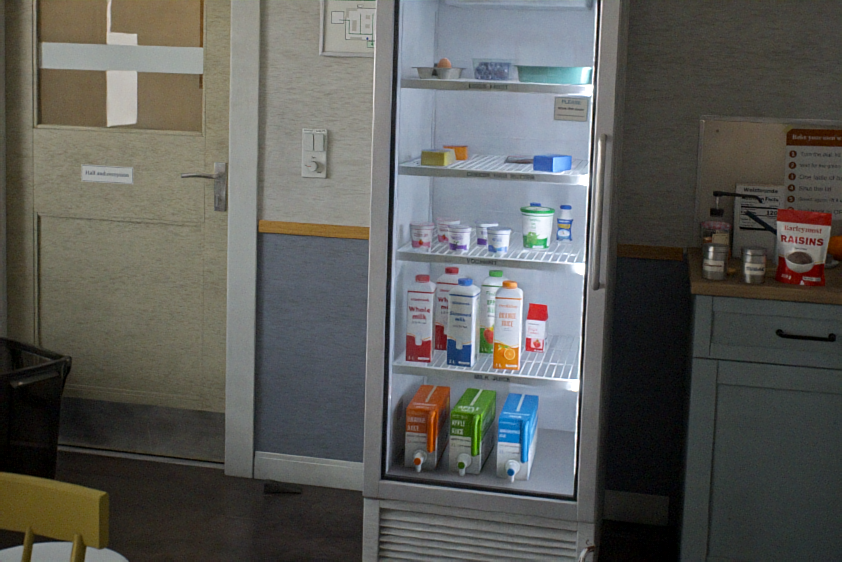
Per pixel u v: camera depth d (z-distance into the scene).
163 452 3.883
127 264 3.858
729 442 2.835
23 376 3.479
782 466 2.813
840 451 2.779
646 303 3.402
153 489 3.602
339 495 3.604
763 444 2.817
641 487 3.460
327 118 3.561
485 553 2.880
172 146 3.767
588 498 2.781
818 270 2.778
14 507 1.501
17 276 3.940
